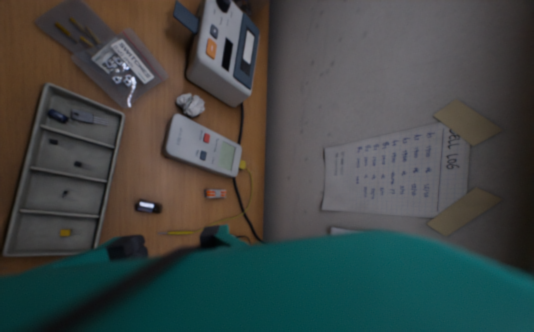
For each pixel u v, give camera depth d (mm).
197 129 238
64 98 168
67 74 171
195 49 210
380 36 214
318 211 286
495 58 149
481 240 156
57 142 166
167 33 228
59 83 168
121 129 190
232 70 232
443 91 173
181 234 255
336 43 258
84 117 175
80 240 181
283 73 343
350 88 243
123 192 206
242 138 319
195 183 265
